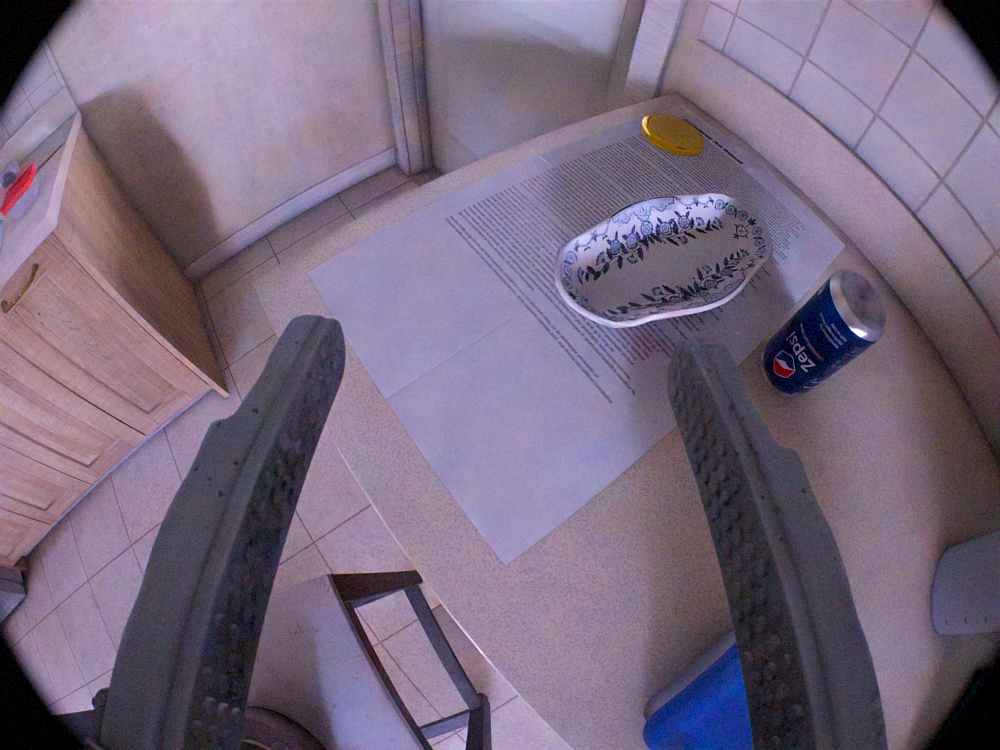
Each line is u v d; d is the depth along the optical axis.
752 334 0.367
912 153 0.298
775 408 0.338
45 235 0.448
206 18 0.726
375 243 0.387
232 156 1.185
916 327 0.392
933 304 0.360
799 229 0.433
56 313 0.591
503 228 0.399
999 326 0.277
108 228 0.751
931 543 0.281
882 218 0.377
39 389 0.642
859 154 0.367
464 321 0.357
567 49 0.779
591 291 0.366
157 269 1.065
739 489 0.068
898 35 0.217
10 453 0.622
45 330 0.586
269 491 0.064
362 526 1.137
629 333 0.360
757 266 0.358
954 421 0.340
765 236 0.381
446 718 0.833
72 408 0.771
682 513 0.301
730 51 0.426
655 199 0.385
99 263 0.650
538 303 0.367
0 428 0.561
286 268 0.374
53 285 0.551
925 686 0.210
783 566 0.053
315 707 0.368
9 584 0.705
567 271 0.352
